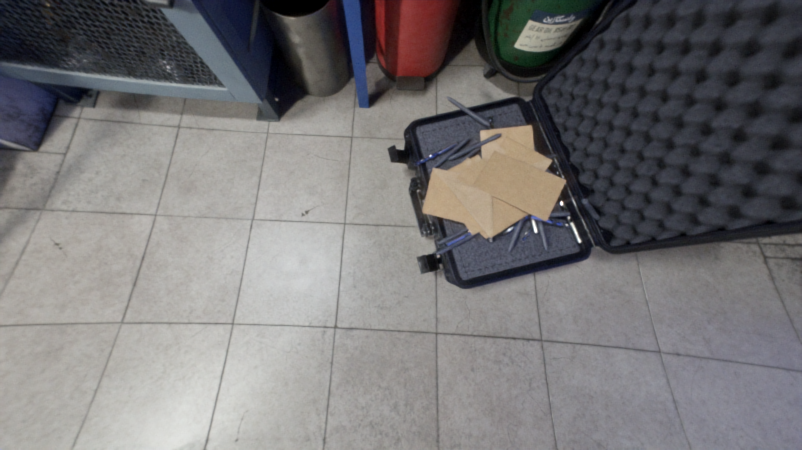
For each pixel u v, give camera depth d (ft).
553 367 2.251
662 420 2.177
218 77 2.212
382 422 2.154
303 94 2.917
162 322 2.347
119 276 2.443
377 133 2.799
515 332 2.315
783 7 1.280
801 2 1.259
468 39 3.089
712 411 2.199
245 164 2.713
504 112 2.329
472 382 2.221
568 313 2.353
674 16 1.532
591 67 1.938
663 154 1.637
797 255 2.483
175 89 2.399
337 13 2.287
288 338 2.305
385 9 2.297
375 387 2.213
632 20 1.688
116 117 2.833
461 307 2.365
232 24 2.029
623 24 1.770
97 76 2.366
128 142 2.766
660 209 1.706
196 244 2.510
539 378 2.231
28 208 2.599
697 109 1.506
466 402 2.186
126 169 2.695
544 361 2.265
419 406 2.180
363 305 2.370
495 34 2.556
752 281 2.430
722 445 2.152
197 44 1.929
